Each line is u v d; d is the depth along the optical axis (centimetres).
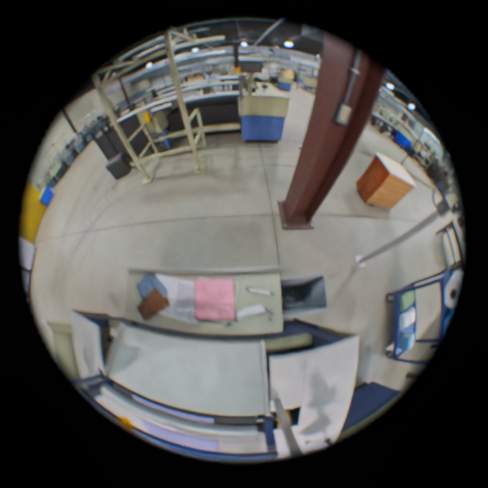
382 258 129.2
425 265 114.8
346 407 18.0
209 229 149.7
